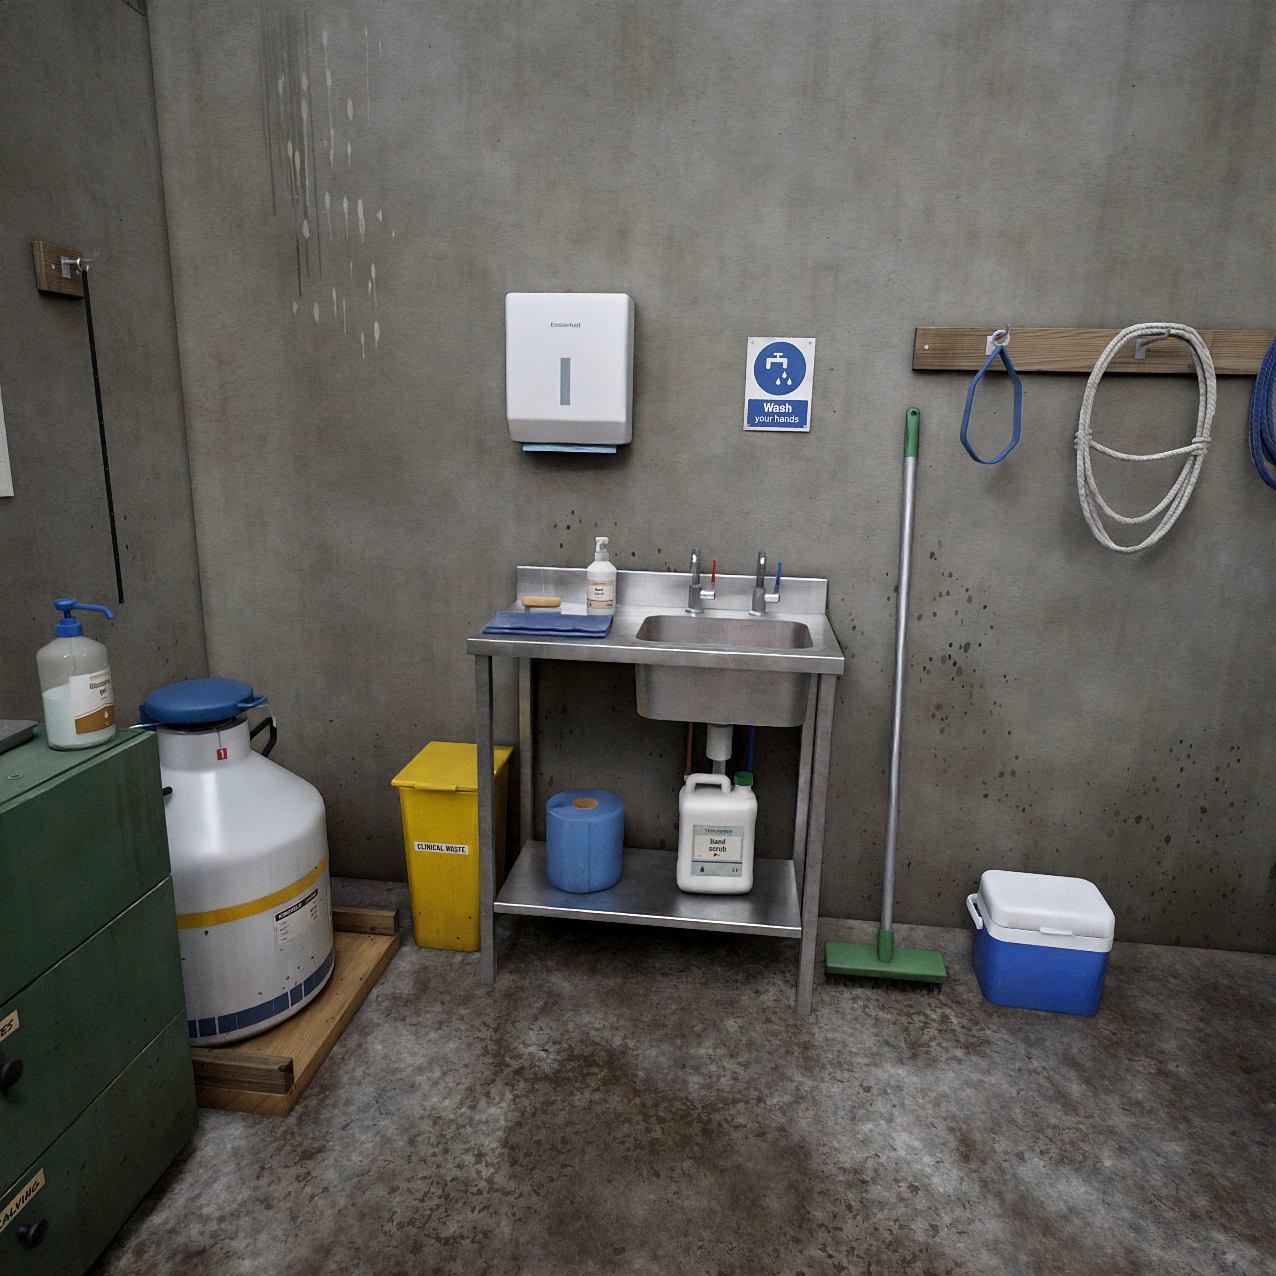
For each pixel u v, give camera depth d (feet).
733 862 6.867
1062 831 7.581
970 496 7.044
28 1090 3.923
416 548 7.677
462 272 7.106
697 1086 5.938
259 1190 5.061
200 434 7.670
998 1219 4.988
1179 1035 6.560
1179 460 6.805
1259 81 6.187
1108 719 7.319
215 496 7.783
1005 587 7.173
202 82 7.007
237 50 6.922
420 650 7.889
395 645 7.906
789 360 6.954
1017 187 6.510
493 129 6.837
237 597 7.978
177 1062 5.006
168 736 5.832
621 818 7.031
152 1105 4.801
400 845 8.362
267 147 7.062
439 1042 6.299
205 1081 5.598
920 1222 4.958
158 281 7.233
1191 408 6.712
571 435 6.955
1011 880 7.047
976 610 7.242
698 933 7.728
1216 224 6.416
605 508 7.406
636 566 7.488
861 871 7.879
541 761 7.997
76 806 4.128
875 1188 5.173
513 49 6.692
